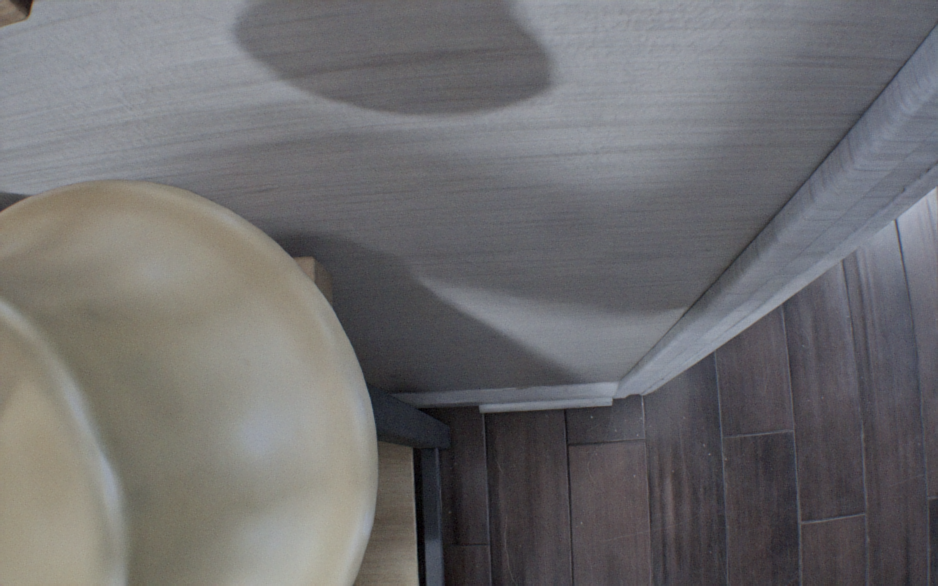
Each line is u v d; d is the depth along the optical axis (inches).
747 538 45.52
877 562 44.16
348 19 7.95
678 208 14.58
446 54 8.82
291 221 14.44
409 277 18.96
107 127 9.91
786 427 46.89
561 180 12.99
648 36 8.47
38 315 2.37
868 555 44.35
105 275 3.23
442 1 7.72
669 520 46.27
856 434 46.30
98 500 2.15
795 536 45.21
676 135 11.24
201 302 3.56
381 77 9.28
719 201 14.22
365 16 7.92
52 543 2.03
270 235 15.20
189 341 3.28
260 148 11.11
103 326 2.76
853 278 48.65
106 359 2.57
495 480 47.78
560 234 16.00
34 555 1.99
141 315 3.11
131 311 3.07
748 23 8.11
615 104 10.22
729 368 48.10
